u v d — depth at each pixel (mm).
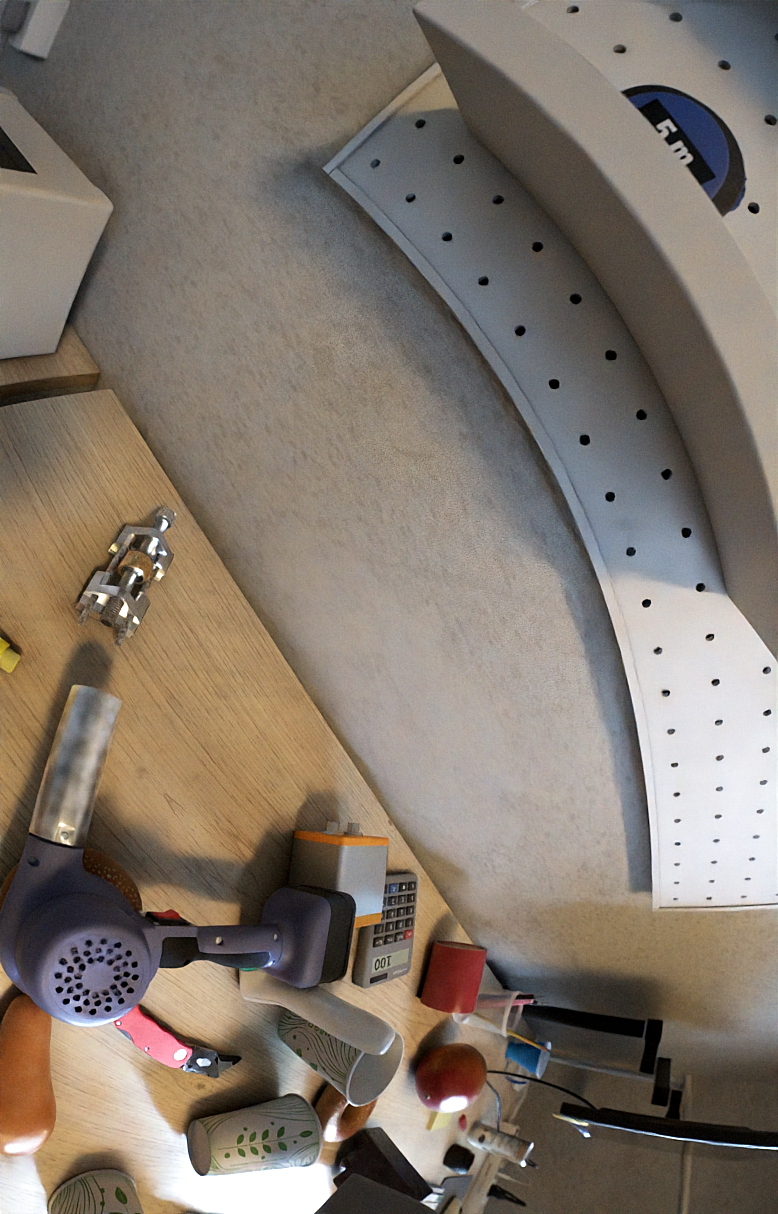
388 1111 332
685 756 216
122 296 303
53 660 268
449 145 104
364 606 365
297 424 300
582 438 189
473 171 110
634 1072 437
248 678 384
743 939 246
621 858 321
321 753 422
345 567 354
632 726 259
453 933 511
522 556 256
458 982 393
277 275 226
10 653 235
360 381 251
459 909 560
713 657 177
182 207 215
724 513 121
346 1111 285
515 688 314
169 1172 167
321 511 336
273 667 408
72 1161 134
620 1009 459
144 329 317
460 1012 369
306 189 171
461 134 97
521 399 179
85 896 174
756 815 187
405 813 497
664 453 147
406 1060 380
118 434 345
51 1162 125
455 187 121
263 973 269
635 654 214
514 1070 581
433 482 267
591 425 166
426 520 286
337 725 479
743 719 175
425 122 99
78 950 138
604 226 74
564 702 291
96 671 289
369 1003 370
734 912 246
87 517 309
